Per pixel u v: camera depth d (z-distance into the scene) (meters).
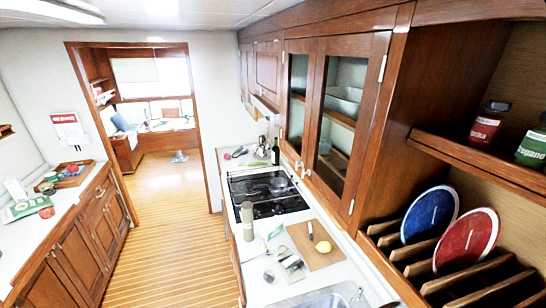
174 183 3.336
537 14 0.226
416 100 0.462
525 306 0.392
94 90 3.604
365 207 0.562
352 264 1.104
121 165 3.413
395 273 0.480
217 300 1.786
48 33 1.576
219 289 1.869
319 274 1.055
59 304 1.286
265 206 1.503
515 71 0.457
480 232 0.489
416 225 0.547
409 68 0.420
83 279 1.530
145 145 3.401
